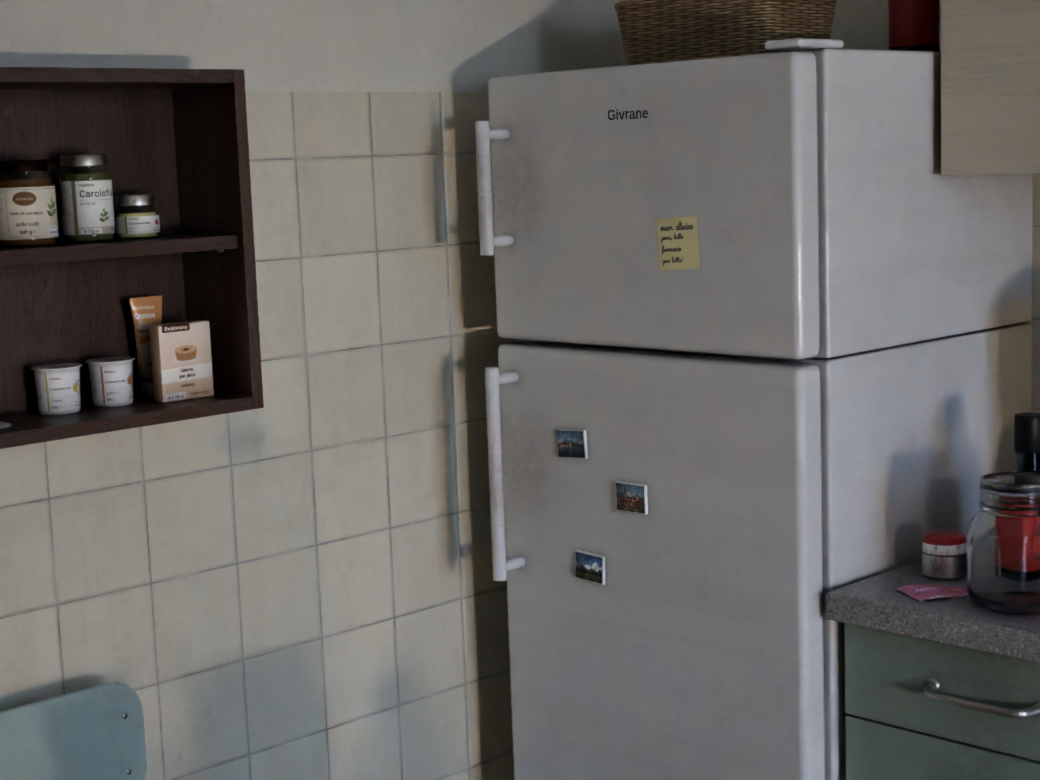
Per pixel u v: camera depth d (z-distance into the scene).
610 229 2.499
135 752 2.342
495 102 2.639
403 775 2.817
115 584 2.405
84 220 2.210
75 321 2.297
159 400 2.296
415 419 2.776
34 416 2.210
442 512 2.834
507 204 2.648
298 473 2.617
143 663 2.447
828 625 2.383
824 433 2.346
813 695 2.361
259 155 2.522
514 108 2.611
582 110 2.510
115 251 2.174
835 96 2.292
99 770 2.306
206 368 2.330
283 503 2.601
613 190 2.485
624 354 2.517
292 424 2.602
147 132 2.353
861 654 2.355
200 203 2.358
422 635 2.823
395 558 2.769
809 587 2.335
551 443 2.644
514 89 2.606
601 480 2.576
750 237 2.316
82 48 2.311
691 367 2.420
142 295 2.367
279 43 2.538
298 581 2.633
